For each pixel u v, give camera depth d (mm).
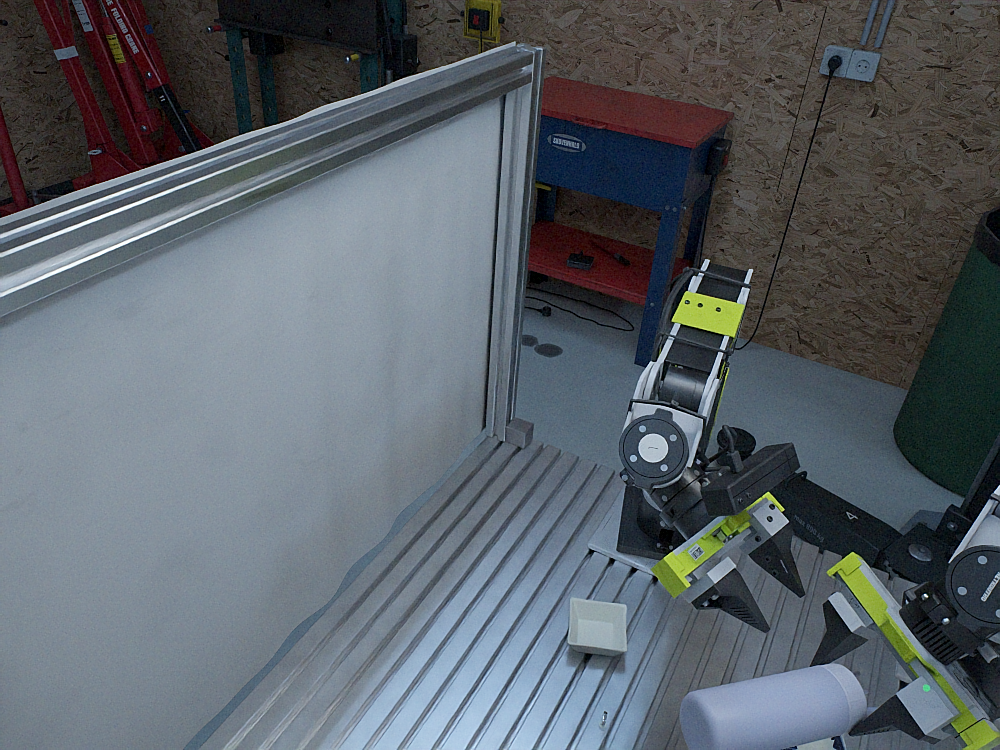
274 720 969
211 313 743
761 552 776
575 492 1340
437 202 1054
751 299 3147
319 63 3661
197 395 764
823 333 3065
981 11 2354
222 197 655
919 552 2005
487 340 1351
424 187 1016
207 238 709
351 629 1085
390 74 3162
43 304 588
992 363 2296
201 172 631
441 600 1135
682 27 2795
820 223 2875
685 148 2551
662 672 1058
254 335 812
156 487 756
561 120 2720
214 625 907
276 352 852
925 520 2386
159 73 3646
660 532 1238
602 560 1217
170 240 613
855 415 2847
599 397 2844
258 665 1017
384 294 1008
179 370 733
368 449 1100
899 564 1984
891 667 1087
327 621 1093
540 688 1041
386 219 959
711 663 1074
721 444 2465
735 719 662
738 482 679
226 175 643
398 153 944
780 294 3077
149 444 730
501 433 1431
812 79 2666
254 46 3496
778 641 1111
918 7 2426
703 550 726
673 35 2823
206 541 847
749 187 2942
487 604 1134
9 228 528
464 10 3177
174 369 727
